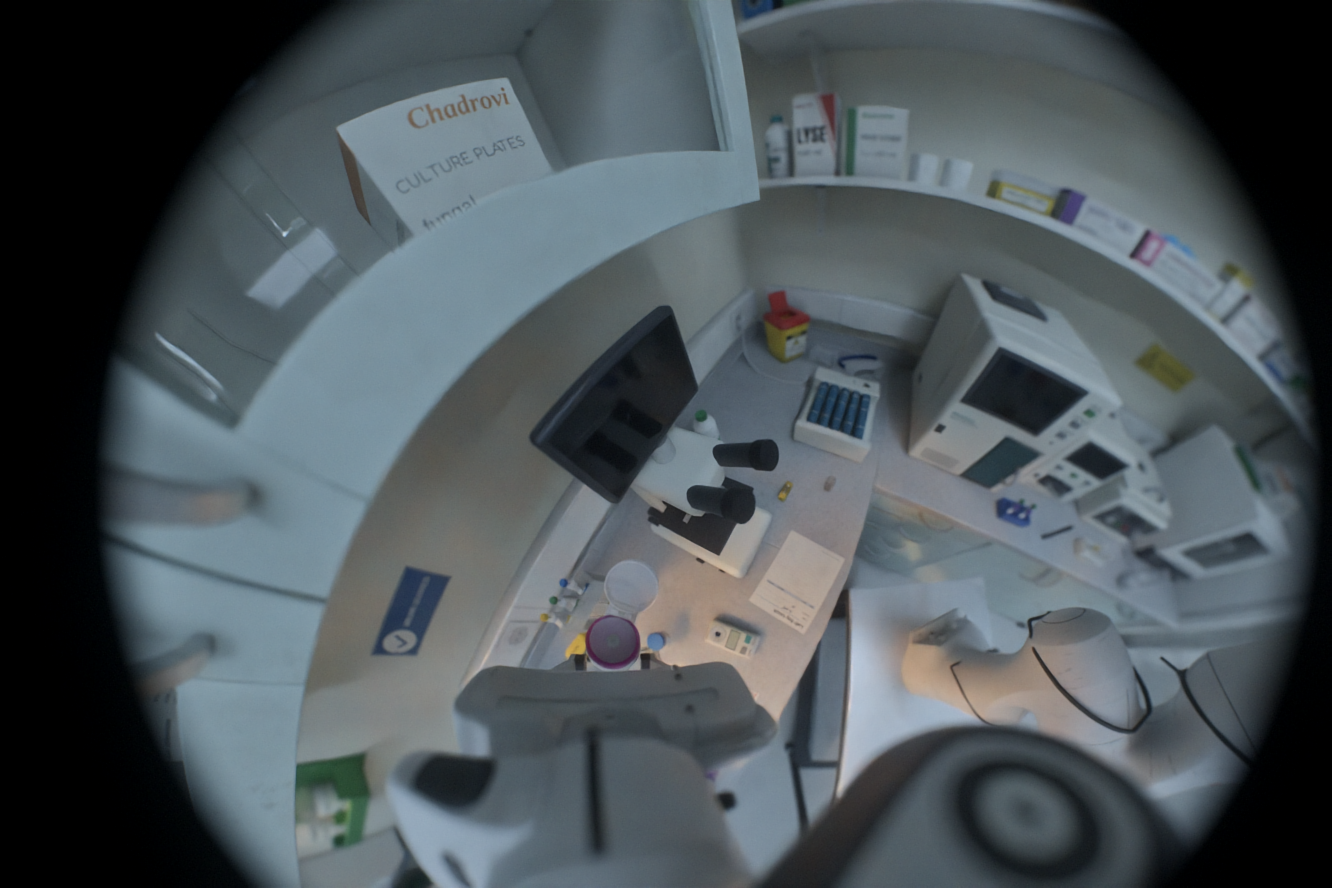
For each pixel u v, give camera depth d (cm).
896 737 28.2
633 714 9.7
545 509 45.0
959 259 35.5
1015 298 24.5
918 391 58.5
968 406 35.1
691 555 59.2
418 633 23.2
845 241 50.2
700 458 29.1
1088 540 26.8
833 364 79.9
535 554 42.1
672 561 59.5
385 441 5.3
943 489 51.0
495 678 10.2
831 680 77.6
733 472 67.6
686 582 56.3
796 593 49.3
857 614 43.1
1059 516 35.3
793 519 57.9
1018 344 20.9
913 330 58.6
